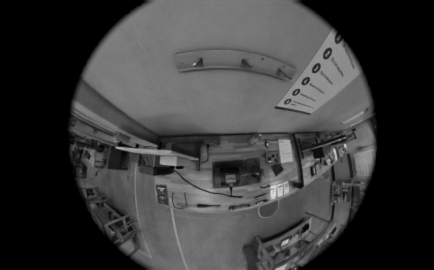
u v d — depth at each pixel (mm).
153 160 320
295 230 616
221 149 725
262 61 167
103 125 189
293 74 181
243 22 74
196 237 797
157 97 282
